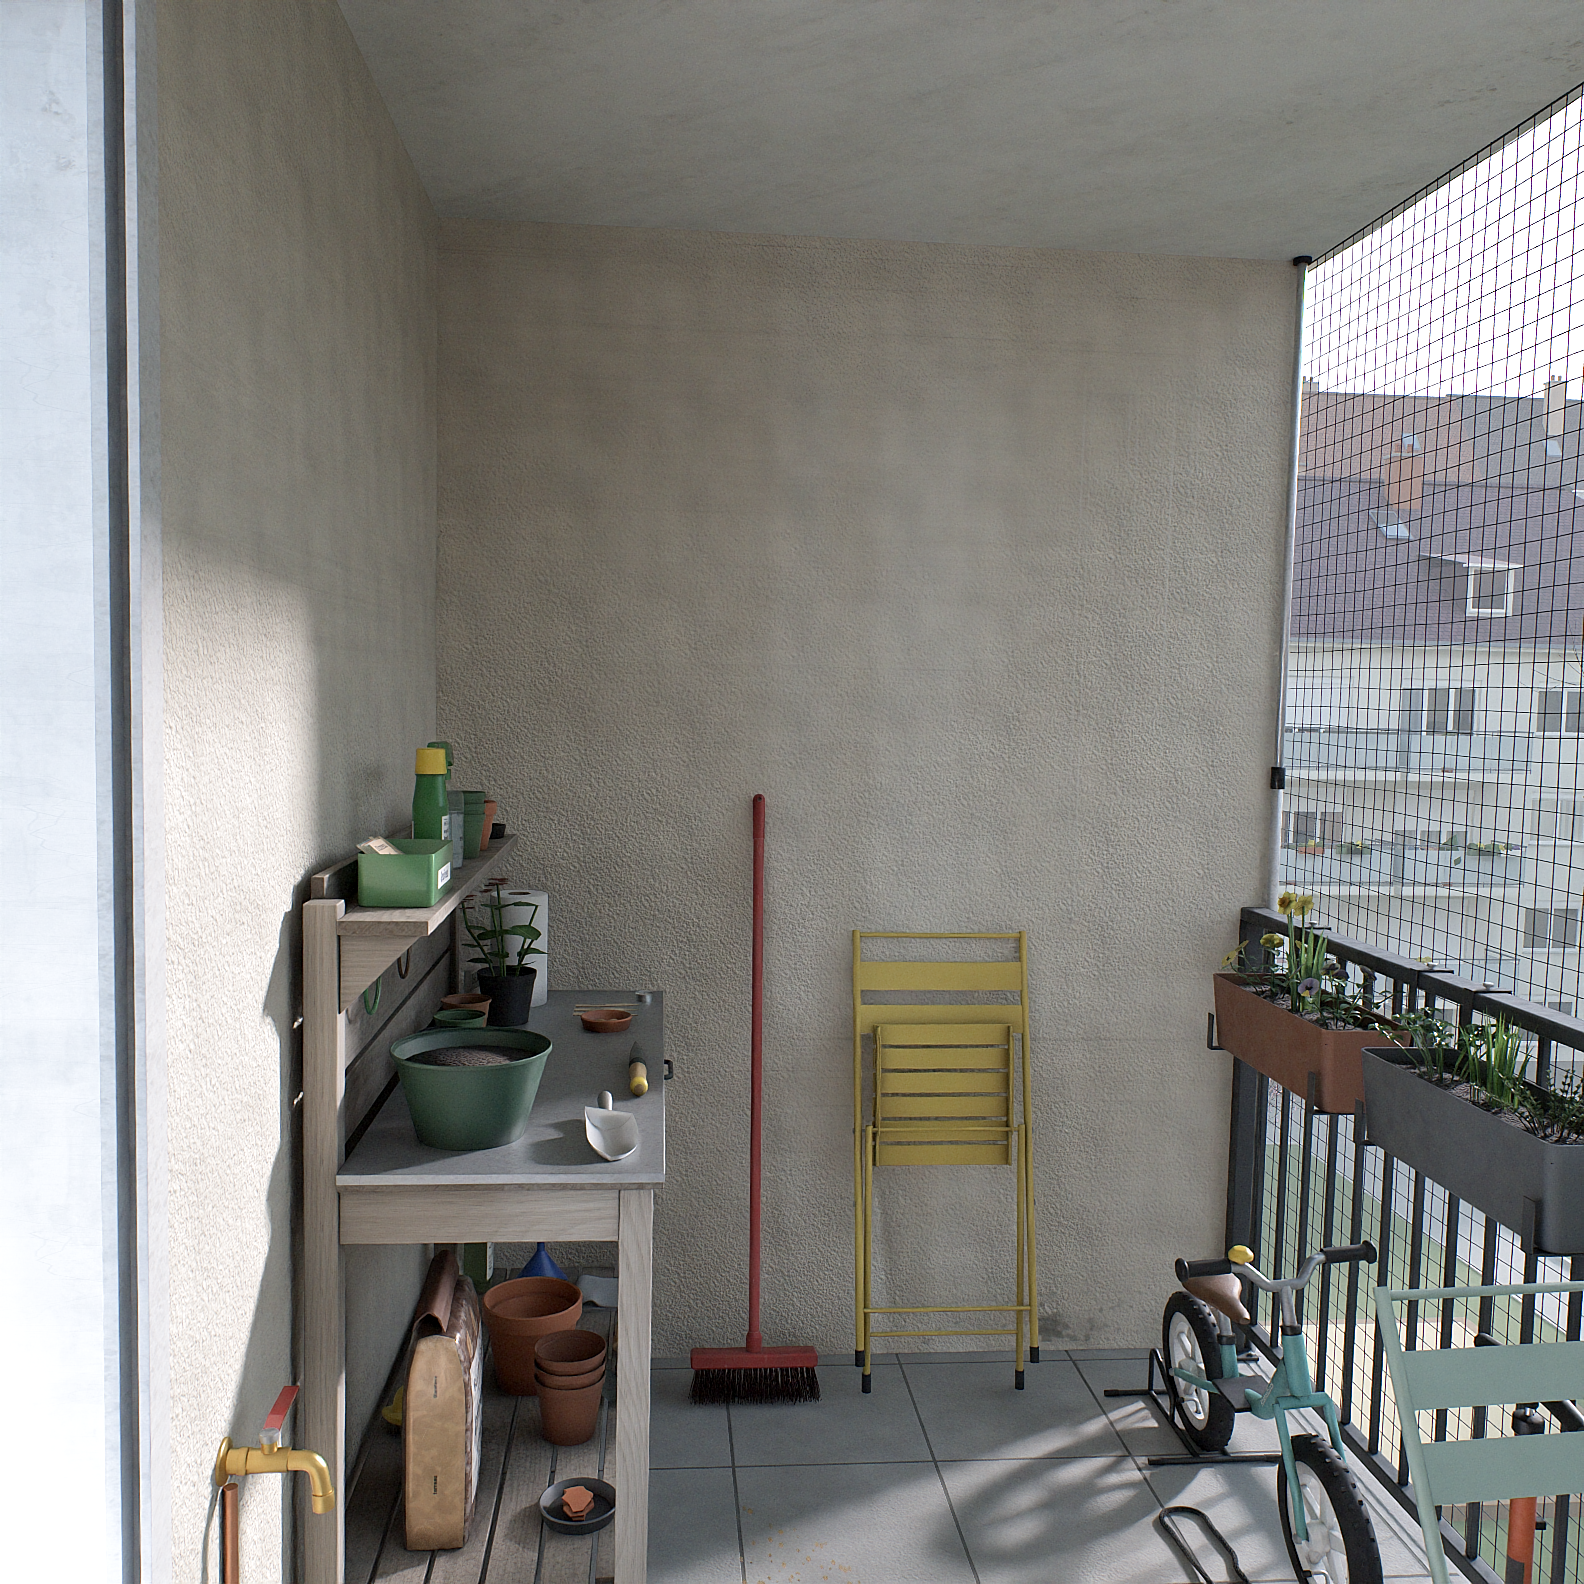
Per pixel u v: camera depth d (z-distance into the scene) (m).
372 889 1.917
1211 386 3.082
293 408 1.806
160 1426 1.258
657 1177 1.864
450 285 2.924
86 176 1.163
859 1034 3.047
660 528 2.999
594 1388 2.299
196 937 1.458
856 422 3.019
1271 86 2.215
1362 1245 2.405
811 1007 3.106
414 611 2.712
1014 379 3.043
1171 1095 3.195
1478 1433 2.254
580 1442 2.306
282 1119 1.807
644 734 3.029
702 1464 2.704
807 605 3.039
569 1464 2.247
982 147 2.485
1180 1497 2.628
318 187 1.917
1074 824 3.128
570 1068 2.369
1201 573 3.111
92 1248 1.229
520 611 2.986
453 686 2.985
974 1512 2.565
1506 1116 1.979
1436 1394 1.566
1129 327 3.057
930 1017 3.081
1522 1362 1.603
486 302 2.933
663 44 2.118
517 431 2.958
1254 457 3.102
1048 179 2.630
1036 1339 2.972
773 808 3.065
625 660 3.013
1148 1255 3.218
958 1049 3.054
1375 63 2.128
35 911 1.203
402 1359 2.709
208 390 1.469
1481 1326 2.247
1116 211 2.793
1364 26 2.014
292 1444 1.883
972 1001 3.137
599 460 2.977
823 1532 2.493
